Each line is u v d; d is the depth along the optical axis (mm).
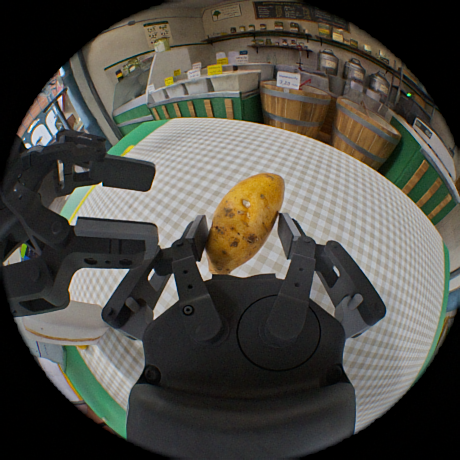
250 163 319
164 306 199
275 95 480
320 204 252
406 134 225
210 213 267
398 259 173
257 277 66
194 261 67
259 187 108
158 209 287
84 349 129
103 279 226
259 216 106
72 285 221
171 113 791
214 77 484
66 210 399
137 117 946
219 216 111
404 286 143
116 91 837
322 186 271
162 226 266
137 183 82
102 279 226
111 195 345
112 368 129
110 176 67
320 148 335
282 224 113
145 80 1076
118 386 105
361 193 255
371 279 174
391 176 419
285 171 298
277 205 114
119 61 482
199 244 105
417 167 221
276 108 547
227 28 717
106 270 235
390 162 425
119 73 606
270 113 602
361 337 132
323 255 78
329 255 74
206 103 623
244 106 585
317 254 79
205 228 124
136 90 1071
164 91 662
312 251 75
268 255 221
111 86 733
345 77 784
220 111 652
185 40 835
